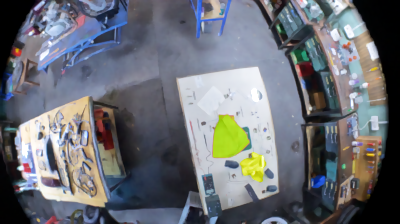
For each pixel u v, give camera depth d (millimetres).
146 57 2011
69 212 1810
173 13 2072
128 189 1873
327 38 1134
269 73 1992
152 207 1853
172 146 1921
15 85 1436
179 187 1880
